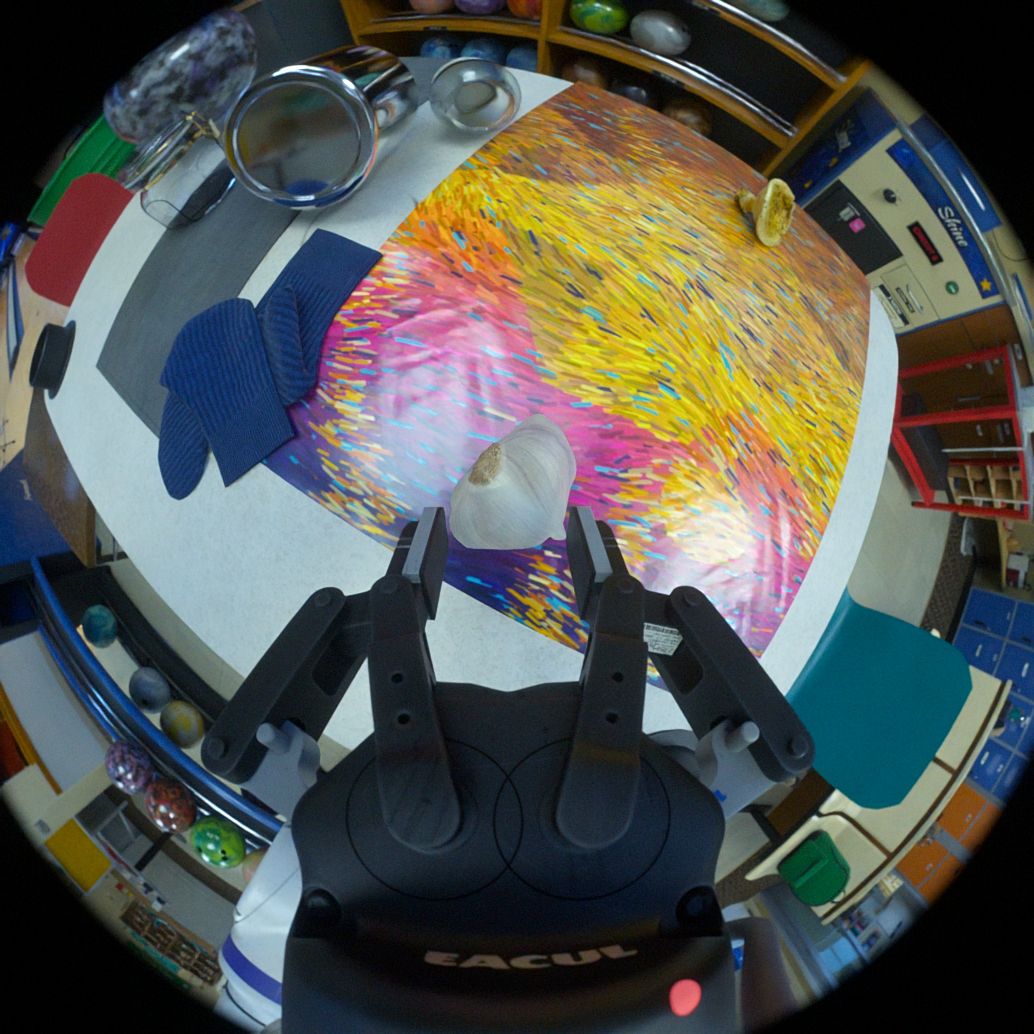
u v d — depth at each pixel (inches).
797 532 7.56
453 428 7.25
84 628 25.84
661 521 7.47
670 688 3.20
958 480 32.80
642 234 6.85
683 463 7.37
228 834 20.04
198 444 6.94
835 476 7.45
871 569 38.37
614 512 7.44
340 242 6.66
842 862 15.23
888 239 13.10
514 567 7.51
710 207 6.72
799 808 37.39
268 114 2.61
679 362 7.17
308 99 2.61
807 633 7.90
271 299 5.90
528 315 7.06
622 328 7.10
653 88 19.85
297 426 7.18
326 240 6.63
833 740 14.35
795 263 6.85
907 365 27.15
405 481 7.33
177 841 45.53
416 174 6.64
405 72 3.42
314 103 2.77
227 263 6.66
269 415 6.89
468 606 7.62
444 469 7.32
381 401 7.18
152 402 6.98
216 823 20.23
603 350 7.14
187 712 31.75
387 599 3.25
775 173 26.05
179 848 46.26
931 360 21.58
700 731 2.65
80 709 39.11
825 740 14.93
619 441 7.32
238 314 6.48
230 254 6.62
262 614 7.61
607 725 2.01
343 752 39.26
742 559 7.59
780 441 7.35
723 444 7.34
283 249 6.76
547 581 7.54
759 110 13.97
